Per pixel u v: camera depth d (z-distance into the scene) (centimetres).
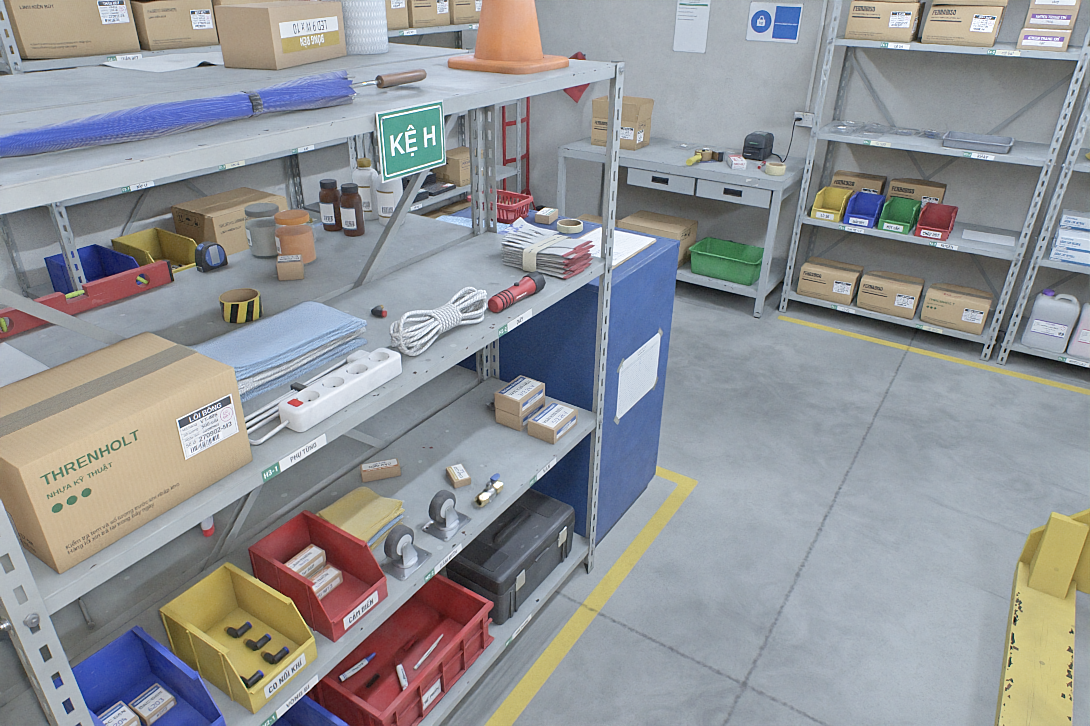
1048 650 213.5
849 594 242.9
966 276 421.3
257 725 131.4
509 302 169.0
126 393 102.9
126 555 100.0
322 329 144.6
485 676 213.2
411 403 227.3
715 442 319.2
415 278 186.1
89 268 317.7
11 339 153.7
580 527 253.9
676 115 477.7
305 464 199.2
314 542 166.8
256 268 190.7
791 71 429.9
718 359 386.3
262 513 181.4
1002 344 382.1
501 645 208.1
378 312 165.0
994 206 400.5
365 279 183.0
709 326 421.4
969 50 341.1
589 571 249.7
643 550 259.8
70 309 163.8
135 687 137.3
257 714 133.2
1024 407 348.1
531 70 157.9
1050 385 366.9
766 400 350.5
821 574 250.8
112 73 150.1
